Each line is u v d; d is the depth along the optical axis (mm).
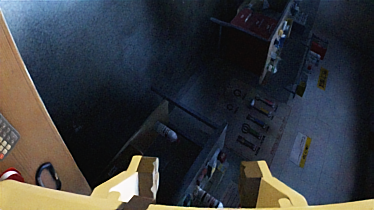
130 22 1846
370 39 3446
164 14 2198
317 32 3970
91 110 1825
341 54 3564
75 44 1465
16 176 435
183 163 2440
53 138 528
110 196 97
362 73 3259
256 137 2577
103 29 1630
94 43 1607
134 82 2195
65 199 82
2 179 418
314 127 2650
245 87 3065
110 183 106
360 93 2977
